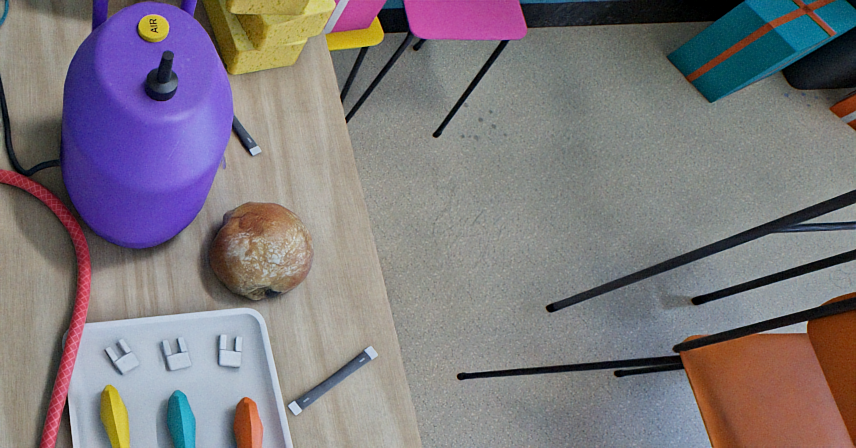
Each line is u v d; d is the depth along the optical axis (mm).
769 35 1446
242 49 536
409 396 471
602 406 1347
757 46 1474
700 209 1507
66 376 444
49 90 558
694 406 1349
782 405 892
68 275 500
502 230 1483
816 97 1617
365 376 476
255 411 435
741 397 895
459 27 1233
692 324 1410
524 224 1488
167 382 469
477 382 1362
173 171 392
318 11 511
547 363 1377
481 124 1579
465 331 1400
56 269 502
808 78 1588
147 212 429
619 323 1409
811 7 1455
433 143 1560
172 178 396
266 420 460
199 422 460
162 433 457
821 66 1555
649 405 1349
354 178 532
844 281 1449
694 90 1621
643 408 1347
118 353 476
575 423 1335
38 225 514
